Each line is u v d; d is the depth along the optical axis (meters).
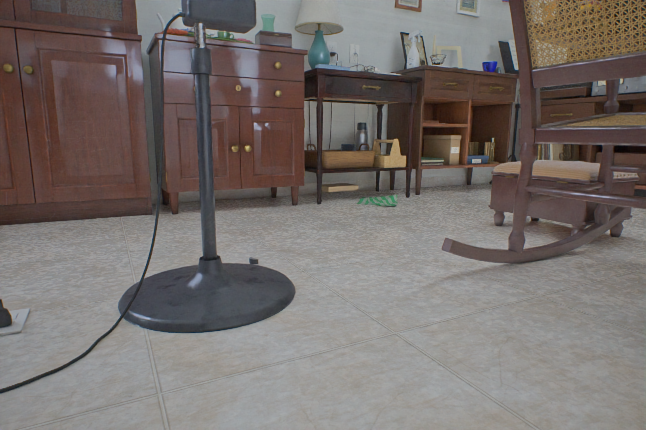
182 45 1.831
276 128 2.097
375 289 1.024
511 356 0.714
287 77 2.077
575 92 2.727
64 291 0.995
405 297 0.974
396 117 2.791
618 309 0.915
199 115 0.893
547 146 2.997
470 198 2.575
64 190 1.770
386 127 2.907
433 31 2.957
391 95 2.392
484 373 0.662
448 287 1.041
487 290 1.023
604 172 1.371
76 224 1.740
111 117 1.807
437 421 0.549
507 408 0.577
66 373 0.653
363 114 2.804
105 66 1.765
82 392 0.605
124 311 0.838
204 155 0.908
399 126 2.770
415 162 2.656
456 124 2.722
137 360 0.692
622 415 0.564
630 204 0.940
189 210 2.086
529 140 1.149
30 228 1.659
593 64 0.959
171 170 1.896
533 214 1.599
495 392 0.613
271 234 1.589
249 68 1.983
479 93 2.745
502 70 3.332
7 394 0.599
